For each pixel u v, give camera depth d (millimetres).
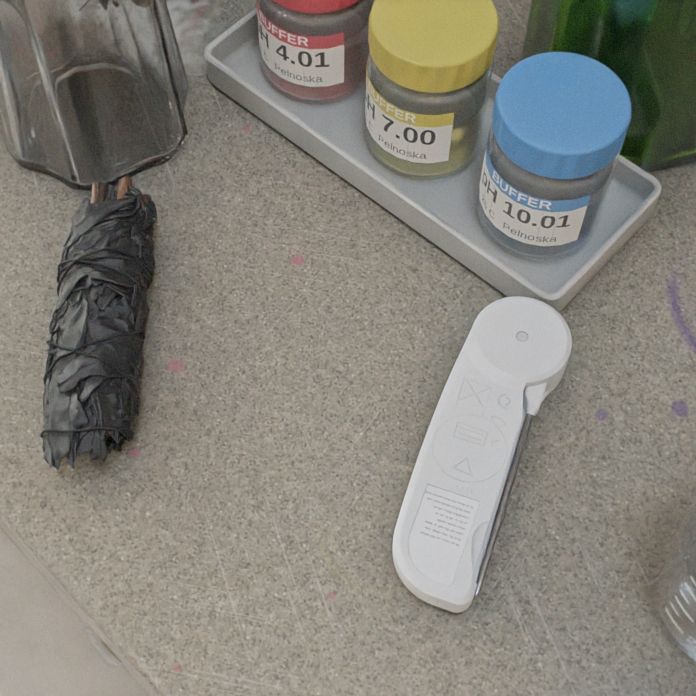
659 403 409
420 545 367
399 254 438
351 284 432
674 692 361
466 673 364
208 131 466
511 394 392
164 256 437
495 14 407
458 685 362
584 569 380
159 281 432
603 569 380
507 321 402
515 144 385
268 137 464
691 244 441
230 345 419
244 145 462
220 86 471
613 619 372
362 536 385
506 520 388
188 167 457
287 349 418
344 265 436
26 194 450
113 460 397
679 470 397
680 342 421
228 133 465
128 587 376
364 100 470
